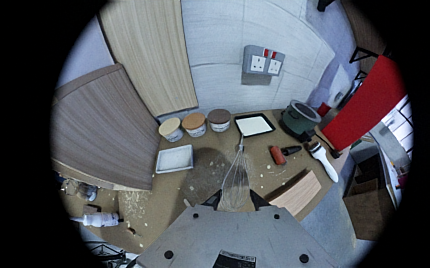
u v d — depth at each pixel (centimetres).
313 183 16.2
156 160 22.1
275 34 14.3
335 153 22.0
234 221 5.8
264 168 22.5
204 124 28.2
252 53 16.7
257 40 16.1
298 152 25.9
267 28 12.9
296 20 9.0
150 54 10.7
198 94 26.8
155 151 23.2
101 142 5.6
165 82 18.2
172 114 29.3
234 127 33.0
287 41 16.0
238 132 31.4
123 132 11.3
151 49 9.9
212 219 6.0
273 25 11.9
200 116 28.6
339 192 64.5
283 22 10.6
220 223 5.5
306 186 16.1
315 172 20.3
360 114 12.0
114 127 8.8
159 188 16.8
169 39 10.1
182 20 7.8
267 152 26.0
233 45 16.8
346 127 19.5
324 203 62.4
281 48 18.3
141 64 11.2
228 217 6.4
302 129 25.4
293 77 29.2
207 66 20.3
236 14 9.4
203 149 26.1
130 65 9.6
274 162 23.7
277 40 16.0
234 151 26.1
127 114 12.7
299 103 28.9
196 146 26.7
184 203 15.6
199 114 29.3
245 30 13.4
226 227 5.0
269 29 13.1
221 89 28.0
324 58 19.6
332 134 27.5
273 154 23.7
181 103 25.6
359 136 13.5
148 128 21.3
